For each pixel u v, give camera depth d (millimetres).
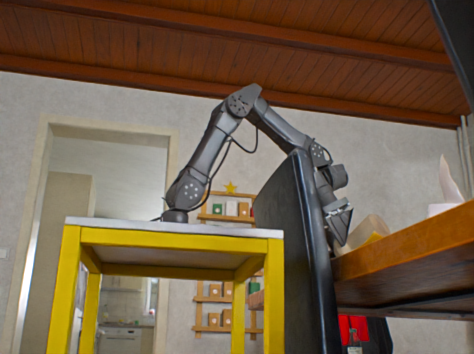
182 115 3442
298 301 960
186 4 2695
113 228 776
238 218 3192
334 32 2888
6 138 3132
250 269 958
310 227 928
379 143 3708
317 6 2677
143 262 1073
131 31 2940
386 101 3650
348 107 3637
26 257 2928
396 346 3227
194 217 3223
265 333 773
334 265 964
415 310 1379
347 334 2467
